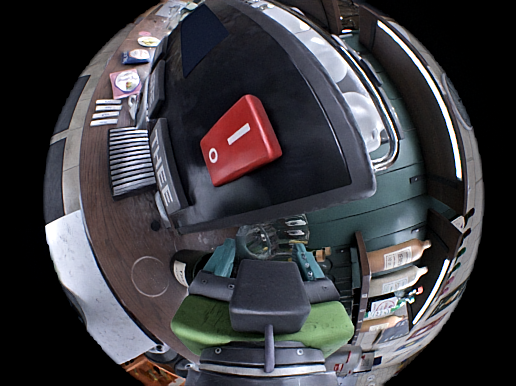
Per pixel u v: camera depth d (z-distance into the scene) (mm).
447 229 128
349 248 475
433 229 219
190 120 58
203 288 65
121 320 131
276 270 62
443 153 119
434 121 111
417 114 180
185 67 50
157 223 278
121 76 129
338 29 177
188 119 59
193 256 243
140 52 144
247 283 51
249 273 58
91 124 105
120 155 171
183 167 70
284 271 61
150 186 238
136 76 184
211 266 100
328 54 58
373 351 483
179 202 70
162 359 189
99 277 144
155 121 80
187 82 53
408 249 241
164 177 71
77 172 292
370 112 74
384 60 161
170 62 57
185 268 226
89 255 138
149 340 169
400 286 232
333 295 64
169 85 62
